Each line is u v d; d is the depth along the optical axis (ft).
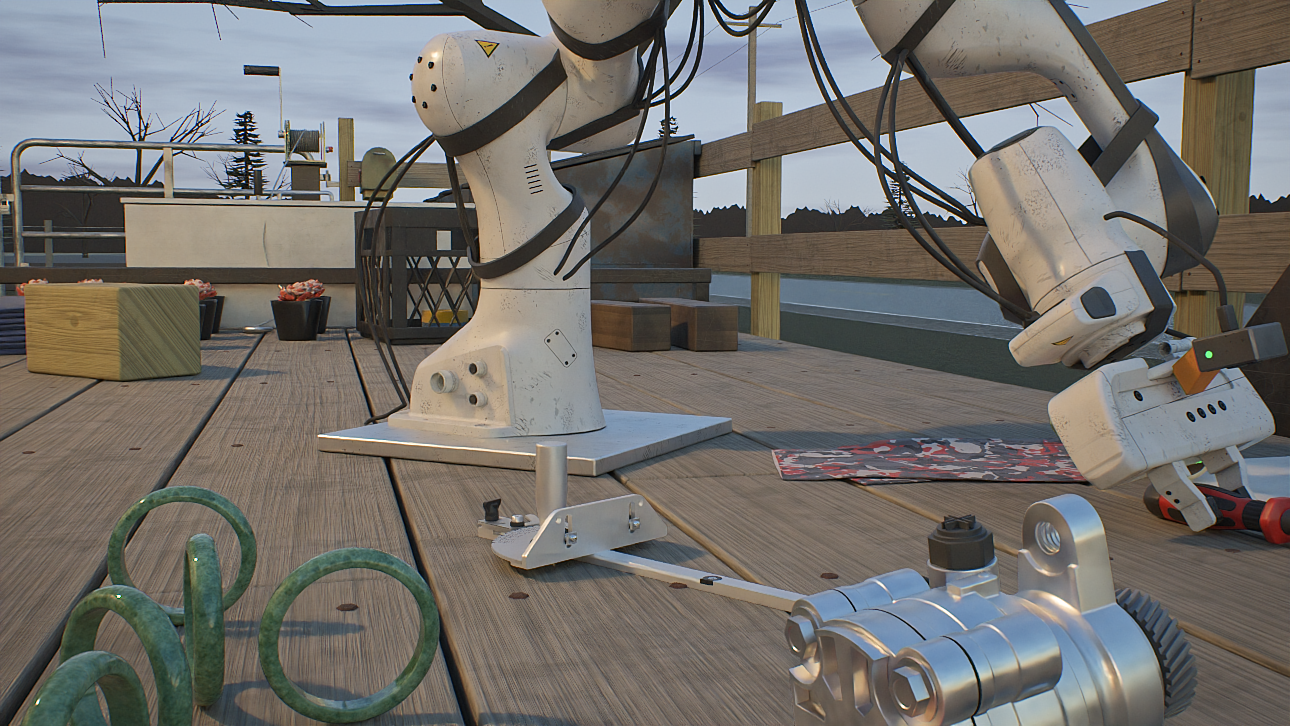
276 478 3.518
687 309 8.158
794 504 3.180
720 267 16.650
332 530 2.865
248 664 1.939
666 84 3.840
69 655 1.541
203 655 1.662
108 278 9.891
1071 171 3.050
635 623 2.153
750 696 1.803
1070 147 3.107
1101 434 2.741
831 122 12.975
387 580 2.432
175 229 10.214
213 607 1.668
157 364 6.196
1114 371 2.796
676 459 3.851
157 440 4.207
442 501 3.202
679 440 4.035
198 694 1.696
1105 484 2.760
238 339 8.998
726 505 3.163
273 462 3.783
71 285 6.228
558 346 4.016
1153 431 2.803
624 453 3.695
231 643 2.042
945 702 1.086
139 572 2.491
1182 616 2.208
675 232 17.363
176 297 6.267
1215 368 2.795
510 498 3.244
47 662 2.046
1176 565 2.568
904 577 1.309
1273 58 7.005
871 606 1.274
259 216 10.365
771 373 6.613
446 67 3.784
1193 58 7.632
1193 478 3.514
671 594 2.336
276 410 5.015
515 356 3.963
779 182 15.369
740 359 7.475
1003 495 3.296
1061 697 1.166
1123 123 3.239
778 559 2.609
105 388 5.780
